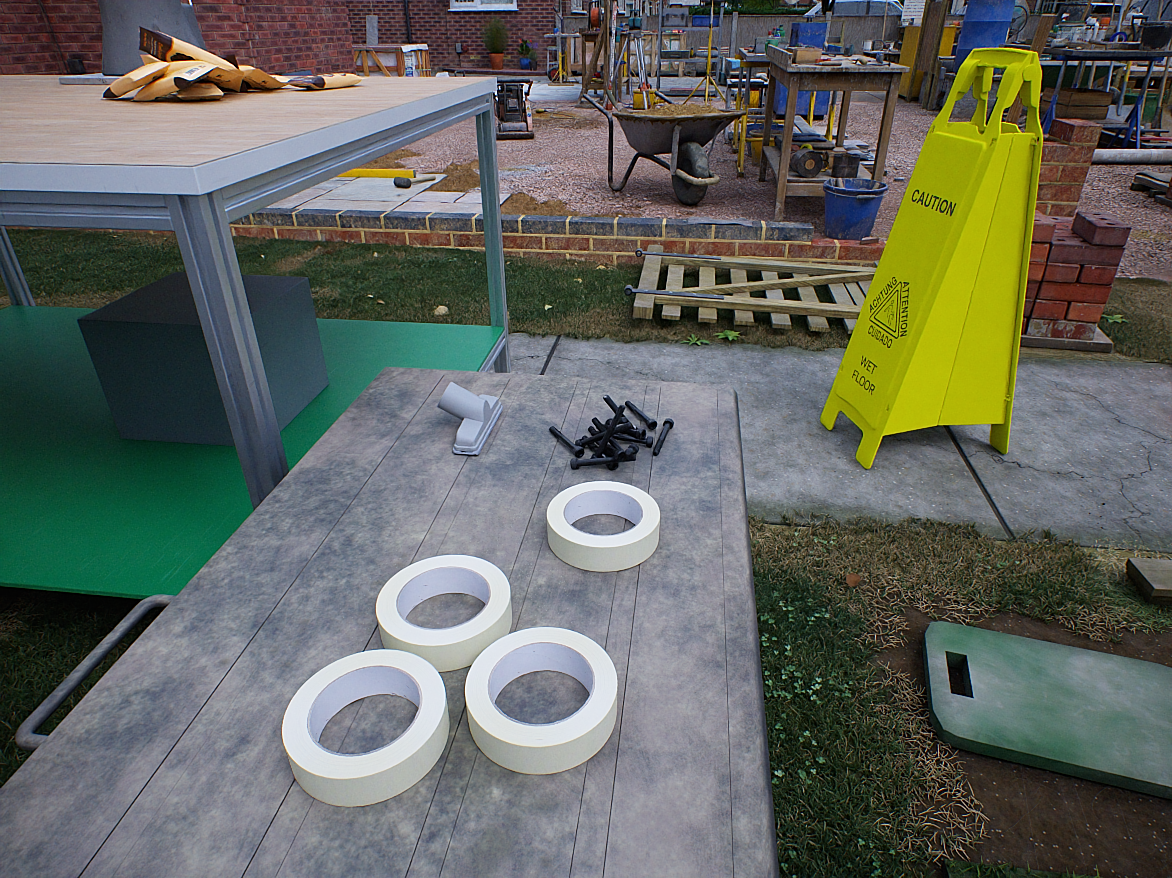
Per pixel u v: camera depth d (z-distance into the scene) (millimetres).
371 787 484
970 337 1797
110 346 1468
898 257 1821
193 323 1426
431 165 5882
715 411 983
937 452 1979
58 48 6626
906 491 1817
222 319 846
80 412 1690
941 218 1680
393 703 566
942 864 1008
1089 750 1135
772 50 4548
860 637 1394
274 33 7619
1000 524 1698
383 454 889
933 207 1709
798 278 3024
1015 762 1159
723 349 2599
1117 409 2192
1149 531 1673
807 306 2725
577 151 6485
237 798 497
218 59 1395
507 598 623
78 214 806
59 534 1289
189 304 1522
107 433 1603
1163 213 4358
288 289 1604
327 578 692
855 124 8018
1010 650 1313
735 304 2743
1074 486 1834
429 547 735
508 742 500
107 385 1517
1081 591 1491
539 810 489
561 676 588
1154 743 1145
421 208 4305
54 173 774
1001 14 7926
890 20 14674
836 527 1661
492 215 1995
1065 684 1248
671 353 2569
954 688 1288
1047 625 1419
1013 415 2162
